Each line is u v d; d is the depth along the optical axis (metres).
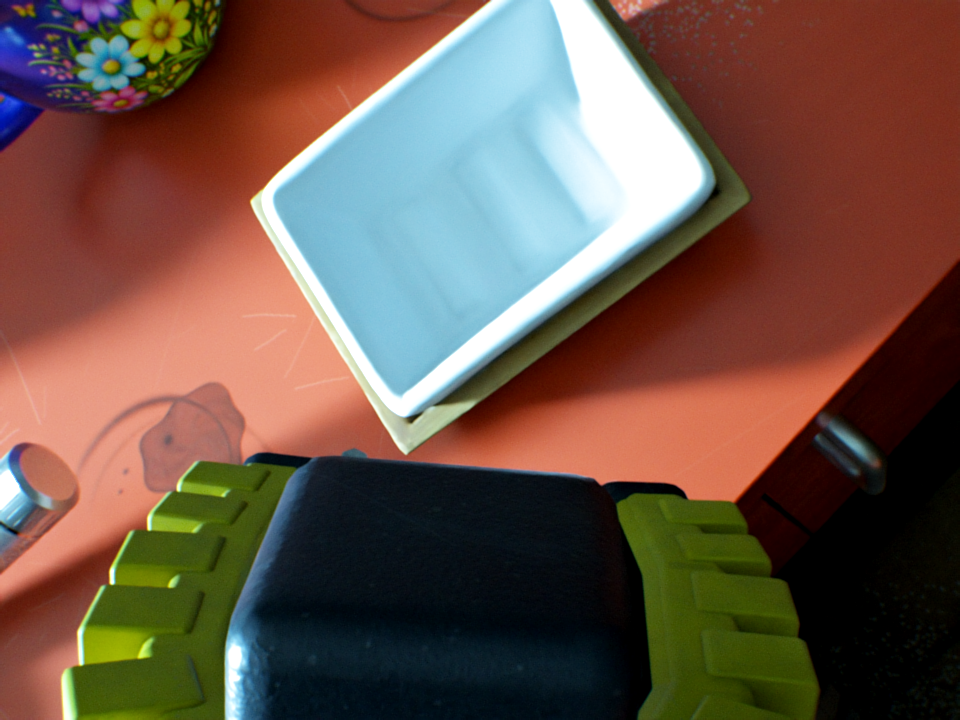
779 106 0.408
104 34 0.396
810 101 0.405
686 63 0.418
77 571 0.468
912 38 0.397
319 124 0.455
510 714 0.071
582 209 0.397
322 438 0.444
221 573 0.150
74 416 0.474
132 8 0.396
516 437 0.424
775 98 0.408
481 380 0.389
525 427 0.423
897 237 0.394
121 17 0.395
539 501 0.086
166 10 0.407
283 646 0.070
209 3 0.430
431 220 0.412
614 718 0.071
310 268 0.395
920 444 1.212
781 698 0.136
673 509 0.174
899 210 0.394
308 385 0.447
